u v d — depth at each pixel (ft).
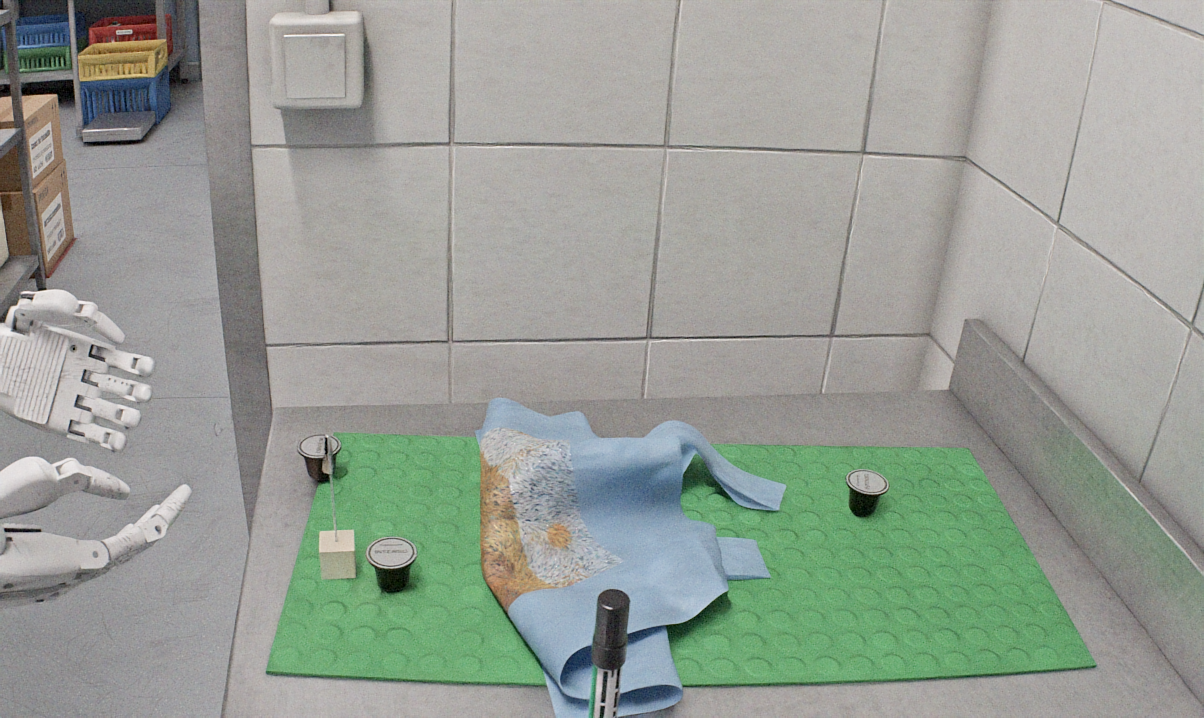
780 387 3.742
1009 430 3.085
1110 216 2.650
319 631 2.259
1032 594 2.512
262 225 3.156
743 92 3.208
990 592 2.516
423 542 2.573
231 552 6.971
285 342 3.351
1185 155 2.322
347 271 3.274
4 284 9.418
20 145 9.543
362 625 2.290
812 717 2.138
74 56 14.594
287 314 3.307
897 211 3.486
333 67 2.825
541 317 3.460
